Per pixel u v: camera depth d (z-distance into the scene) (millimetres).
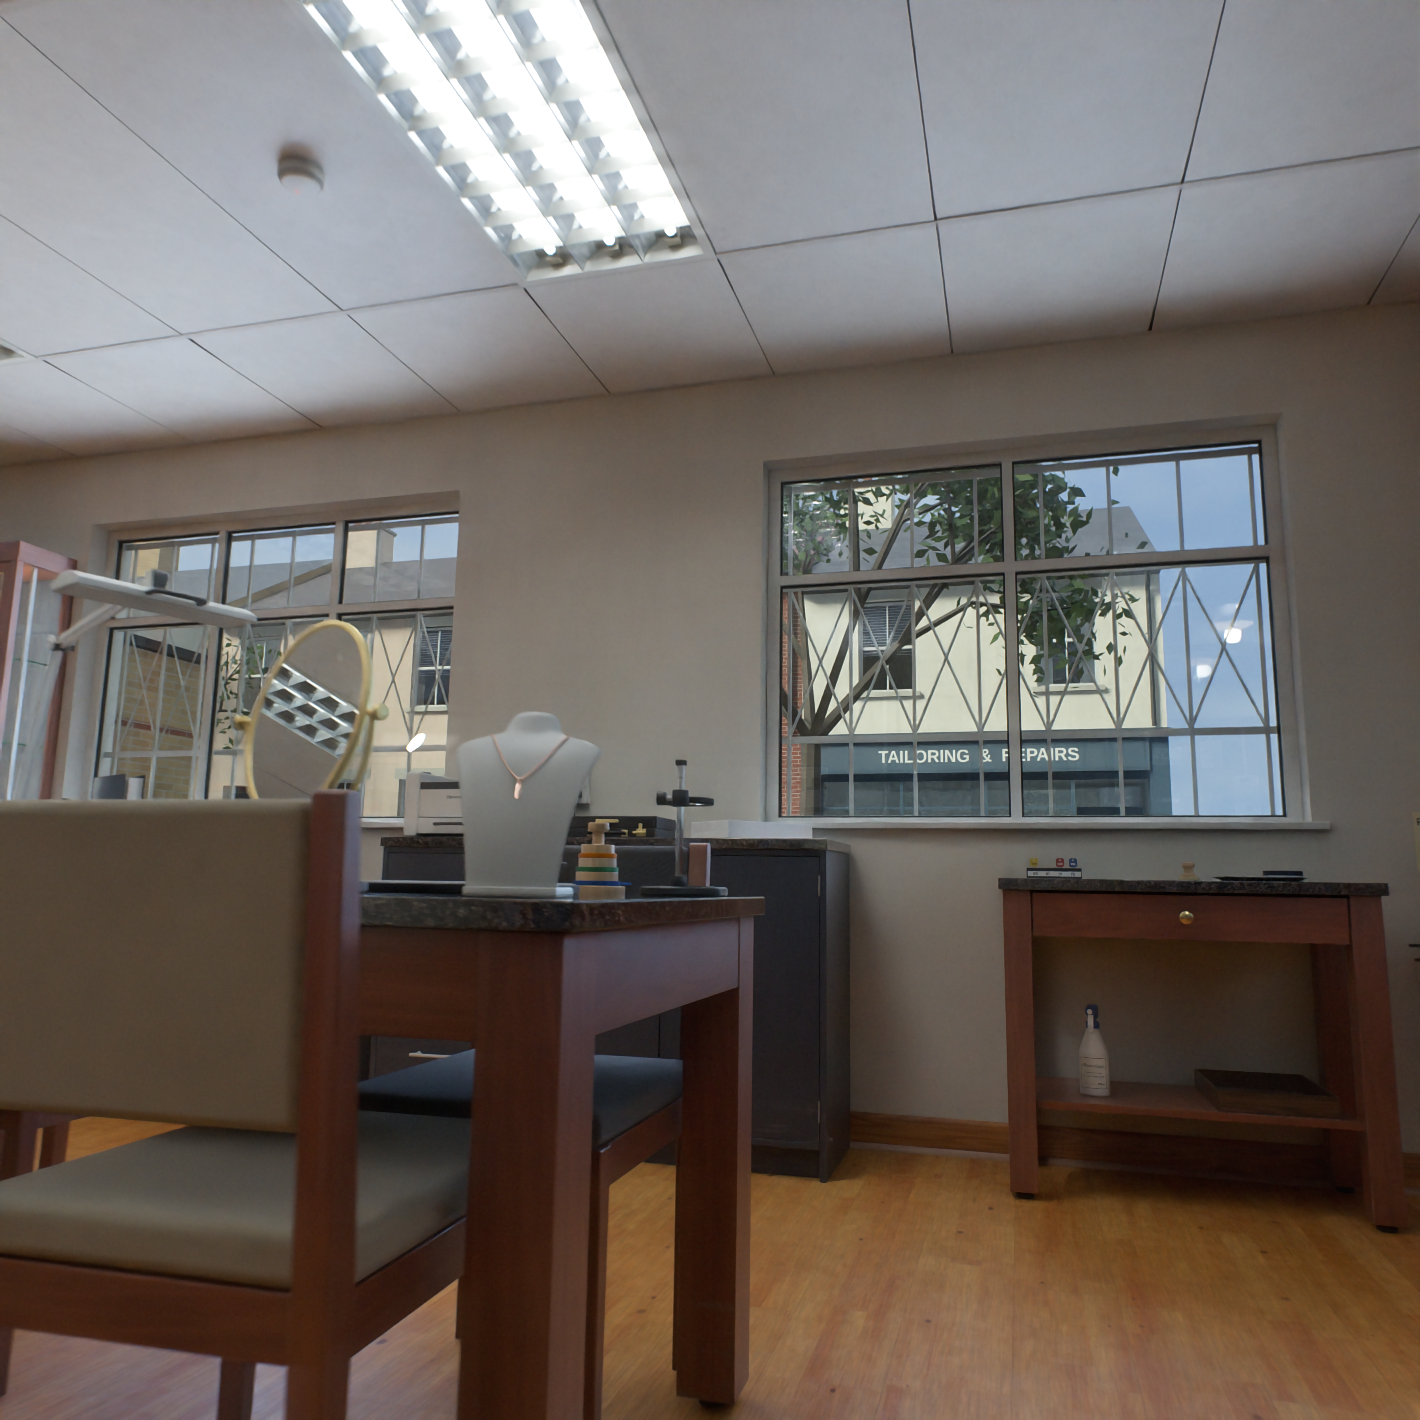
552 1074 1010
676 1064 1744
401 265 3064
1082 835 3187
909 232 2872
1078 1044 3102
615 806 3611
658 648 3657
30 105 2452
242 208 2815
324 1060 865
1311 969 2955
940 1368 1738
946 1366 1745
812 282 3113
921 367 3553
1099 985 3111
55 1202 957
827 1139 2848
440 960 1063
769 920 2966
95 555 4455
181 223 2883
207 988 899
